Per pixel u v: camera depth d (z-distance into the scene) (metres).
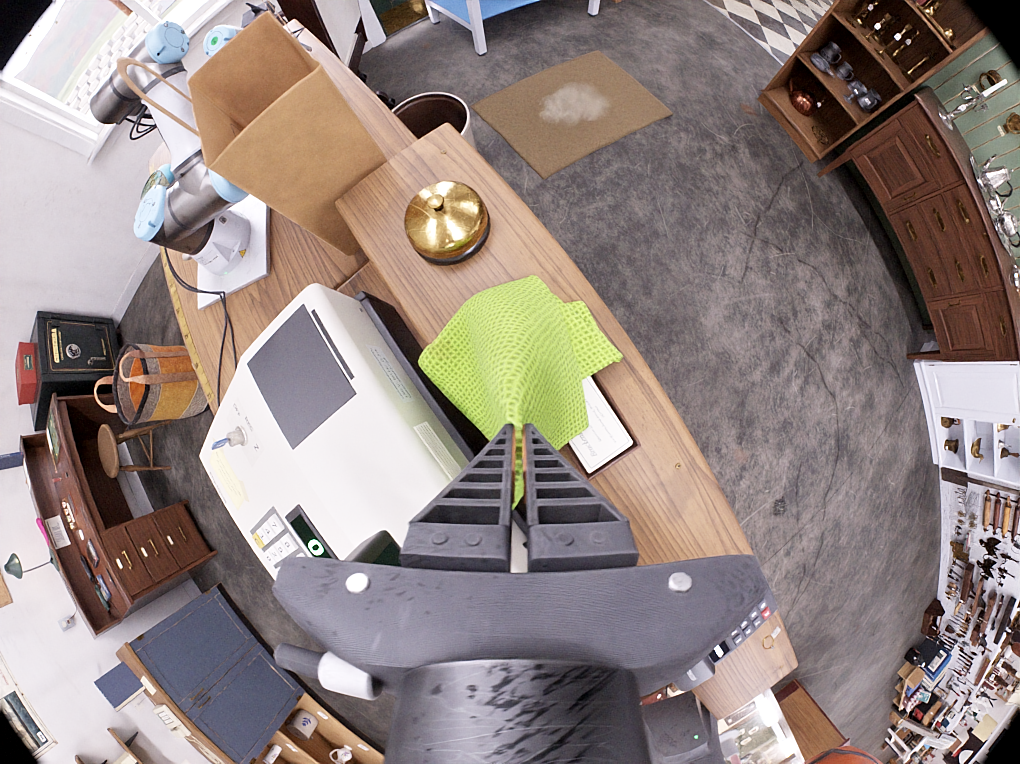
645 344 1.369
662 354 1.367
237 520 0.376
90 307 1.206
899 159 0.684
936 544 1.264
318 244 0.492
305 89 0.194
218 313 0.509
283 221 0.494
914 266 0.934
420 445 0.293
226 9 0.556
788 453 1.347
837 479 1.331
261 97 0.301
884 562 1.316
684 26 1.244
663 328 1.362
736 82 1.255
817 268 1.294
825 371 1.316
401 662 0.054
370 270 0.488
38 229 0.504
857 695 1.351
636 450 0.333
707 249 1.332
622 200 1.345
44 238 0.576
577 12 1.284
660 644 0.055
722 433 1.365
